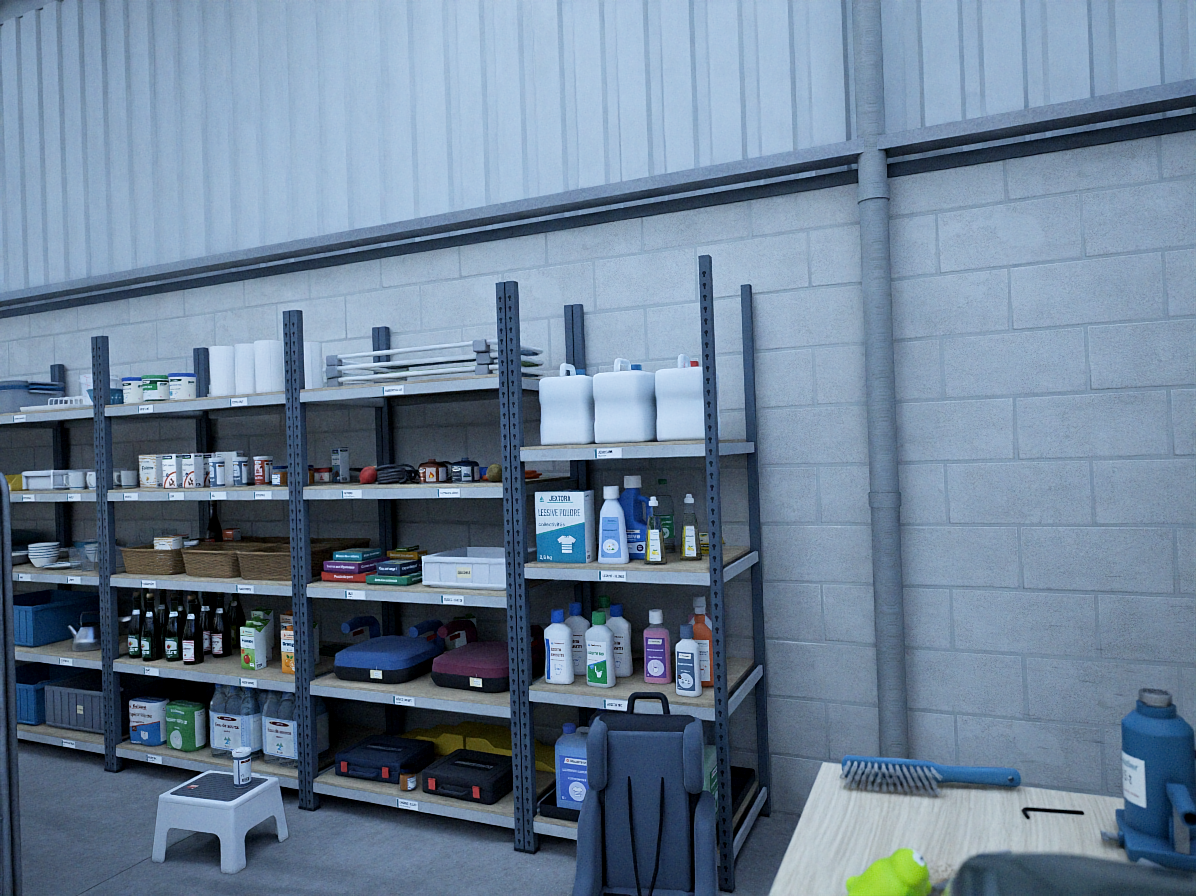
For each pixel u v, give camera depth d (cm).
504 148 369.4
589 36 351.6
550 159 359.9
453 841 302.4
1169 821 109.9
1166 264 263.7
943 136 279.2
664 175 320.4
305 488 332.7
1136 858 109.8
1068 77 278.6
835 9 309.7
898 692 287.2
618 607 300.3
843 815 127.0
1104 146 270.3
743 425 320.9
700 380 273.1
